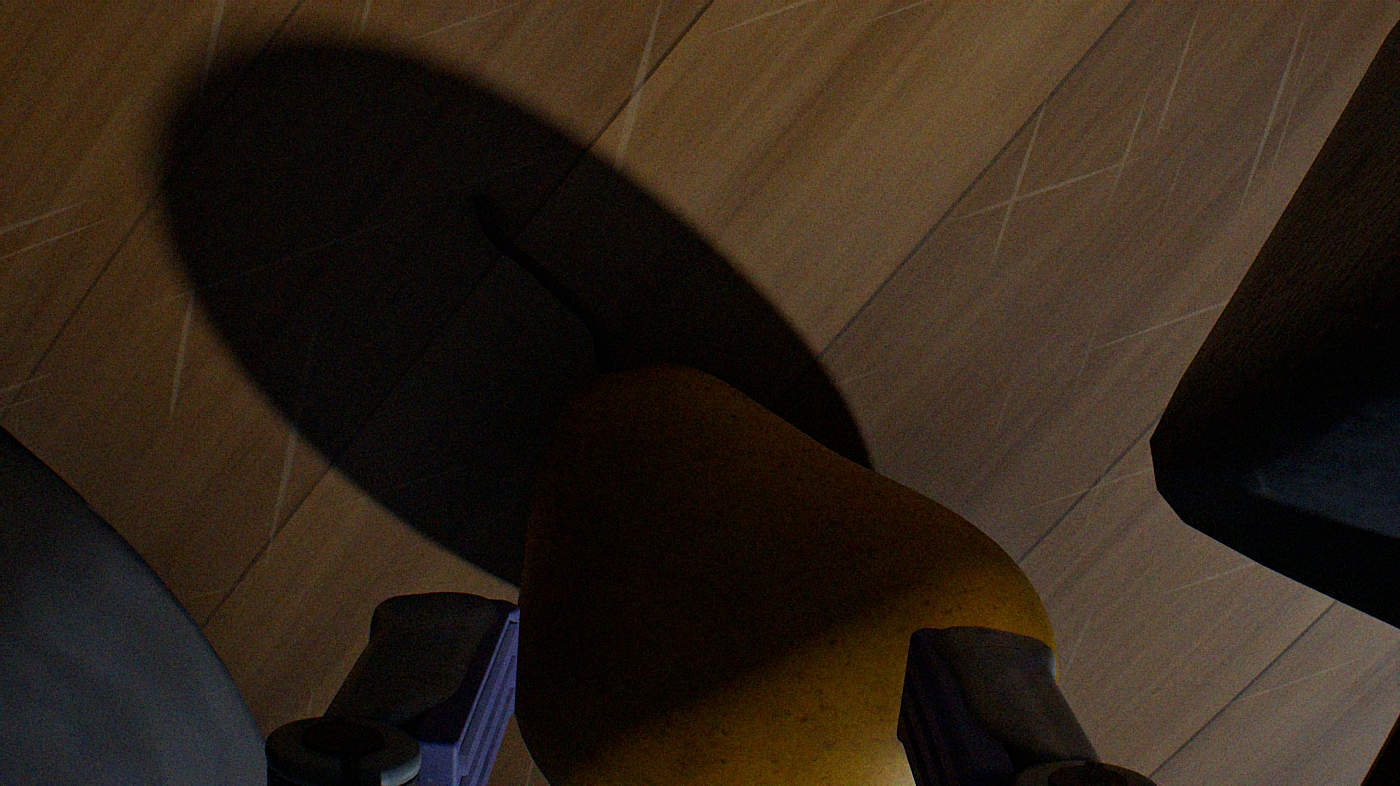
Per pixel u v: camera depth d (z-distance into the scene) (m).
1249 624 0.242
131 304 0.228
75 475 0.231
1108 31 0.230
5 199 0.225
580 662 0.186
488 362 0.231
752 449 0.202
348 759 0.123
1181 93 0.231
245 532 0.233
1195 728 0.244
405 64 0.226
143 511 0.232
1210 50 0.231
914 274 0.233
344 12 0.224
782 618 0.183
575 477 0.201
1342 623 0.243
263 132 0.226
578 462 0.202
